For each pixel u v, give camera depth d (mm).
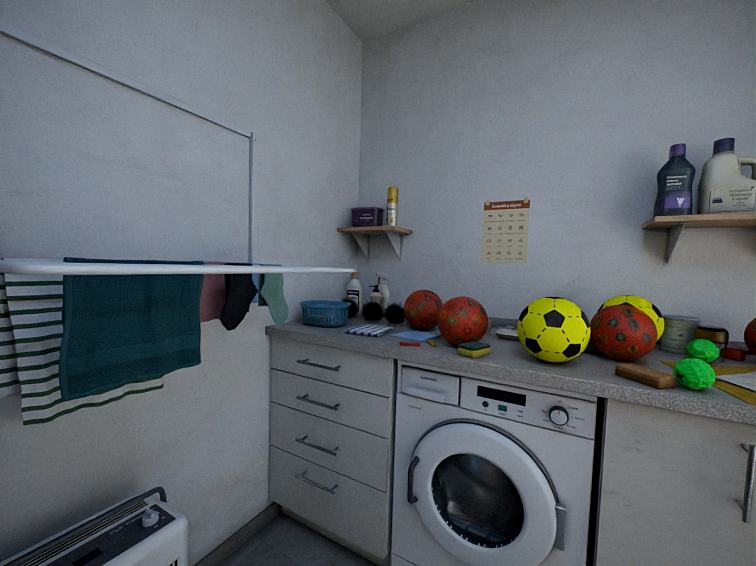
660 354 1130
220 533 1274
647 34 1299
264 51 1333
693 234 1252
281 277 1092
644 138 1314
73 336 630
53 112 802
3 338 685
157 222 1019
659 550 798
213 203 1176
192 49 1083
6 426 761
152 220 1006
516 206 1553
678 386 812
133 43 939
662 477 791
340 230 1789
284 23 1416
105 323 679
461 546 1016
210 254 1177
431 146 1750
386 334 1320
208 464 1214
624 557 833
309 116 1580
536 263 1521
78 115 843
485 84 1604
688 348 1049
